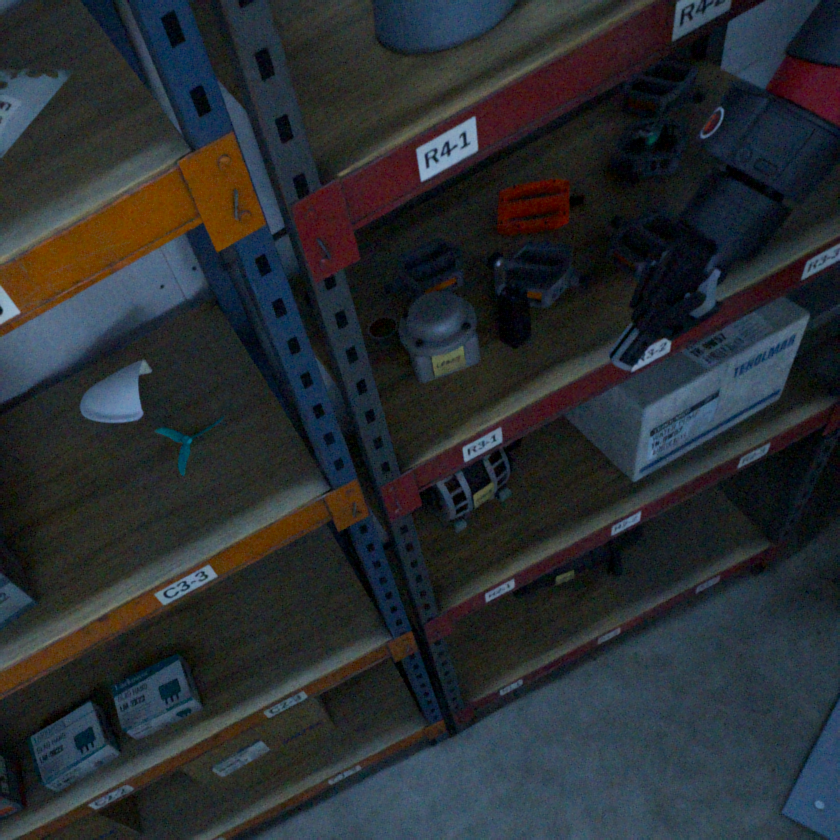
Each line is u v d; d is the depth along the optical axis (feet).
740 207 2.030
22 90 2.324
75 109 2.269
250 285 2.302
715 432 4.376
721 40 3.939
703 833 5.203
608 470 4.519
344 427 5.374
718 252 2.098
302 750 5.910
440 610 4.407
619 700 5.805
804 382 4.407
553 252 3.516
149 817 6.029
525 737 5.885
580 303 3.429
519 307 3.248
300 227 2.202
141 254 2.091
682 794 5.359
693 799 5.323
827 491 6.104
